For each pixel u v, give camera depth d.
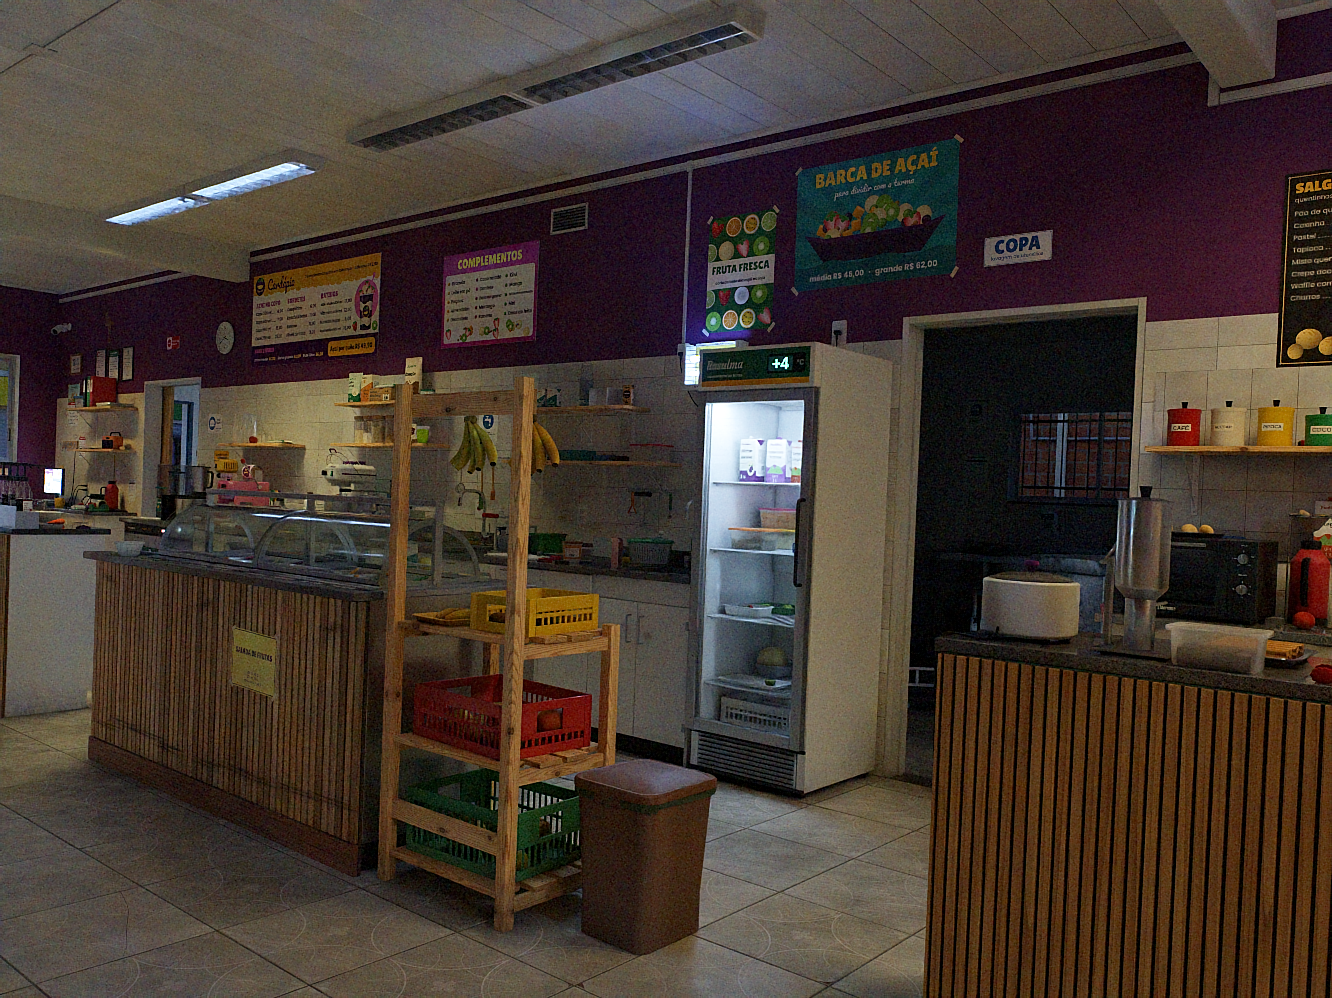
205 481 8.486
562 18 4.221
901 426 4.888
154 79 5.042
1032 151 4.514
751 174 5.448
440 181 6.534
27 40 4.646
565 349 6.294
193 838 3.702
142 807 4.025
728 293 5.530
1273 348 3.922
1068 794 2.203
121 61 4.841
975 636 2.389
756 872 3.589
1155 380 4.183
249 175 6.419
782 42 4.357
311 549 4.122
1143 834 2.110
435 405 3.305
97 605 4.646
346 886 3.317
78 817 3.878
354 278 7.678
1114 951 2.136
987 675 2.314
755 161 5.433
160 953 2.801
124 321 10.097
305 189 6.834
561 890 3.198
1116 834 2.137
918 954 2.985
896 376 4.903
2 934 2.876
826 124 5.166
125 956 2.774
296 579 3.699
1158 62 4.180
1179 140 4.142
